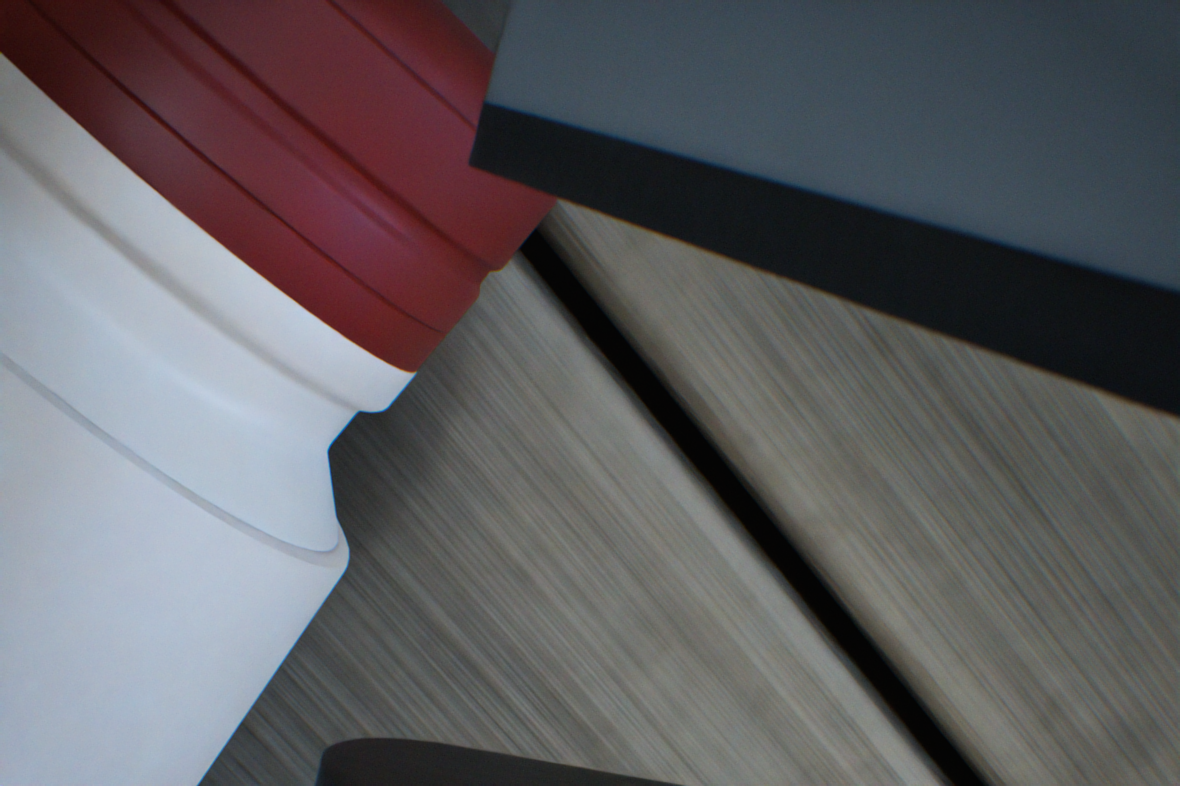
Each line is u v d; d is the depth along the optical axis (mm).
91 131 136
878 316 189
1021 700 205
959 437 194
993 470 196
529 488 191
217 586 145
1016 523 198
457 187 143
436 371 187
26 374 135
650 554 195
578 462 191
